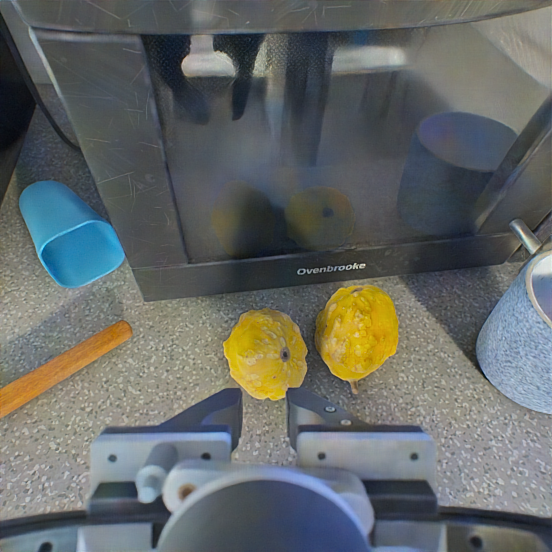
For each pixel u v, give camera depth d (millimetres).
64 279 358
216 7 172
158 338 333
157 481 108
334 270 342
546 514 270
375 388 314
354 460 122
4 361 316
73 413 293
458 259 361
